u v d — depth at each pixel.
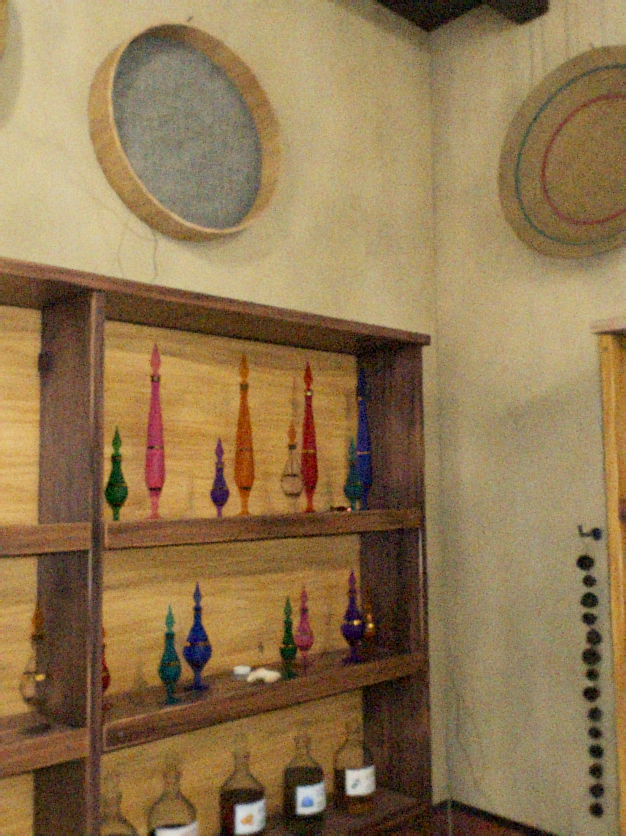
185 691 1.351
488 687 1.854
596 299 1.706
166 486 1.437
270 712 1.559
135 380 1.409
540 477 1.782
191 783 1.430
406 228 1.959
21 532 1.079
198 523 1.270
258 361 1.599
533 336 1.812
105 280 1.177
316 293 1.740
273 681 1.399
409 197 1.975
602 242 1.636
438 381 2.002
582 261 1.733
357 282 1.829
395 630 1.670
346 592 1.719
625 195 1.654
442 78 2.039
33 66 1.337
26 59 1.329
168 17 1.527
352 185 1.840
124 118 1.429
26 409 1.274
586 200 1.719
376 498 1.726
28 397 1.278
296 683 1.383
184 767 1.422
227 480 1.528
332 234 1.785
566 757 1.706
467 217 1.961
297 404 1.661
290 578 1.617
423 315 1.980
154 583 1.407
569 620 1.716
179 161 1.502
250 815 1.368
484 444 1.894
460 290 1.966
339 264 1.793
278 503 1.609
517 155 1.801
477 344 1.922
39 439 1.284
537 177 1.793
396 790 1.648
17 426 1.262
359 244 1.842
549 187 1.777
